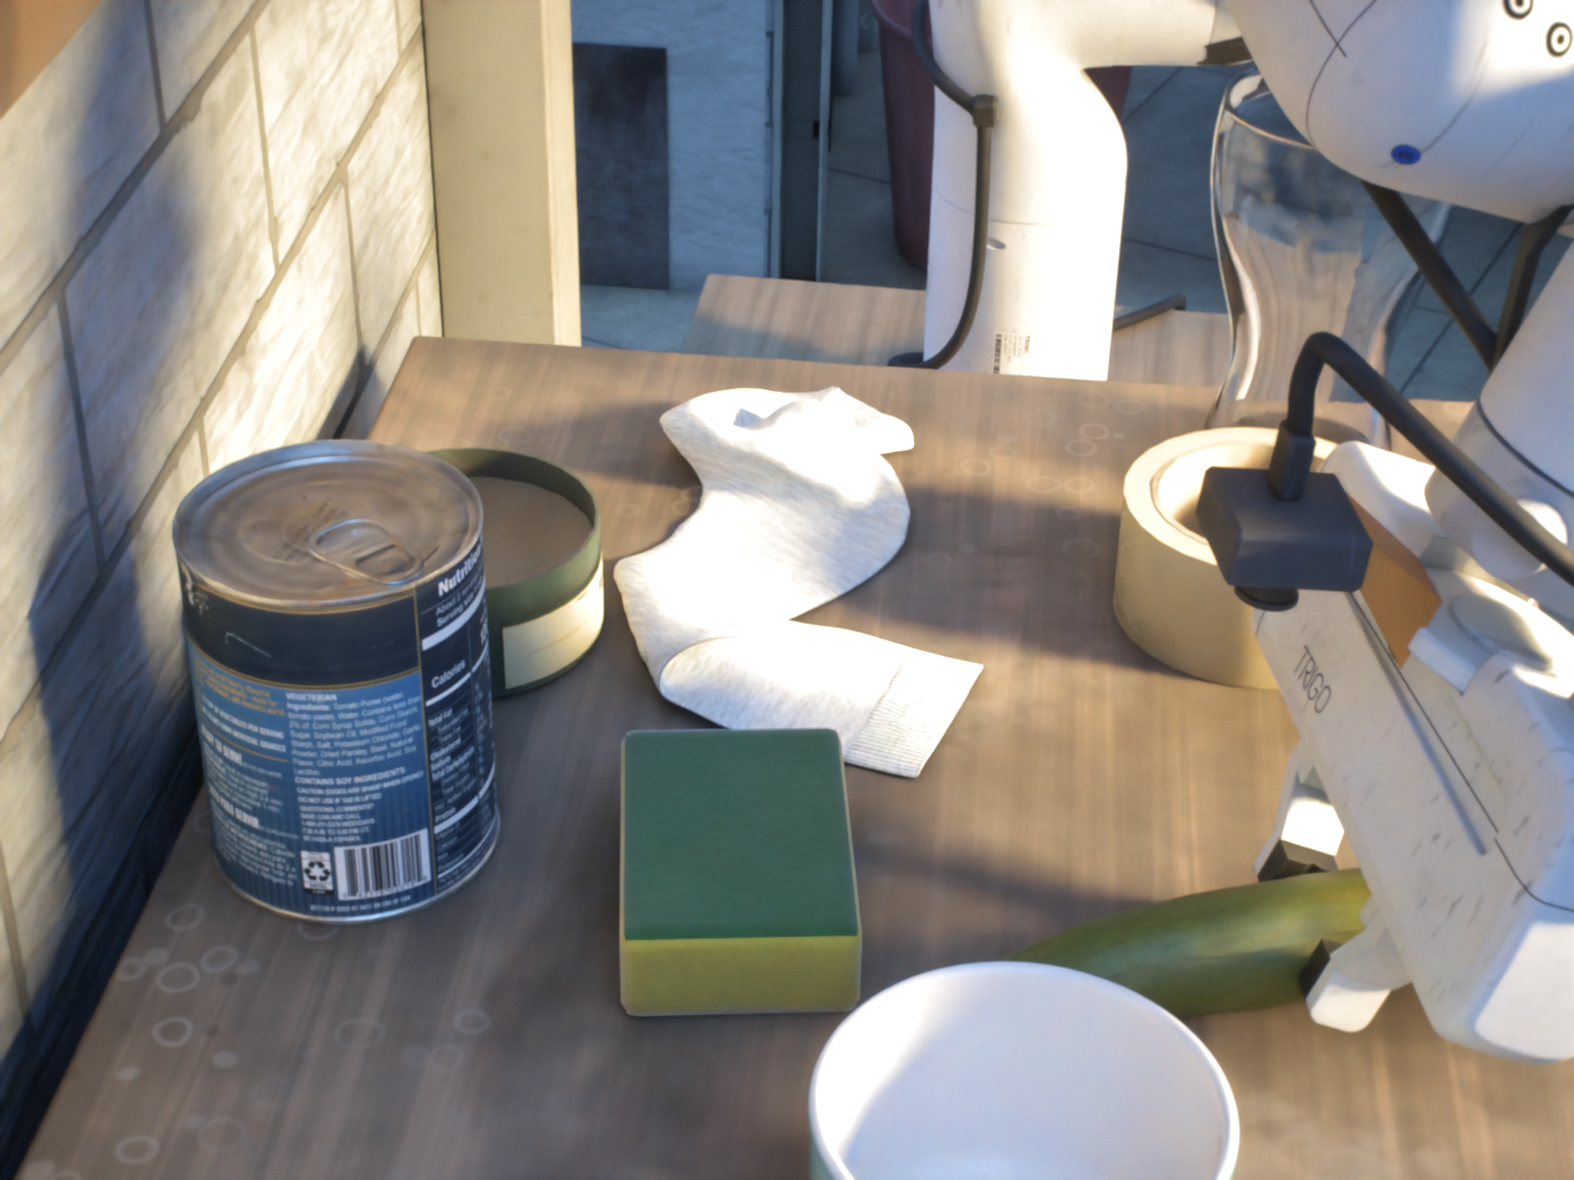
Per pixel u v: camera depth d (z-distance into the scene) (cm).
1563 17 65.9
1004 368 133.4
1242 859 82.5
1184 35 124.3
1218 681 90.2
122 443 81.8
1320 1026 76.4
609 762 86.0
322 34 101.5
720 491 99.6
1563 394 66.0
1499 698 67.6
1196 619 89.4
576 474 100.8
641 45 274.8
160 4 82.8
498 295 124.3
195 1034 75.2
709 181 282.2
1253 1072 74.8
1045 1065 69.1
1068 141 127.2
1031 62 124.8
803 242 290.2
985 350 133.2
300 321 101.0
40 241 74.1
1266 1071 74.8
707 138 279.6
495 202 121.7
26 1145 78.0
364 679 74.6
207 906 79.8
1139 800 84.9
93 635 80.4
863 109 330.5
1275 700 89.5
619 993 76.9
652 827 78.4
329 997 76.6
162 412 85.4
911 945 78.9
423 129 119.2
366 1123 72.4
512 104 119.0
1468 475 64.7
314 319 103.0
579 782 85.1
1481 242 302.3
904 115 284.4
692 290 289.3
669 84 276.8
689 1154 71.7
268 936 78.7
